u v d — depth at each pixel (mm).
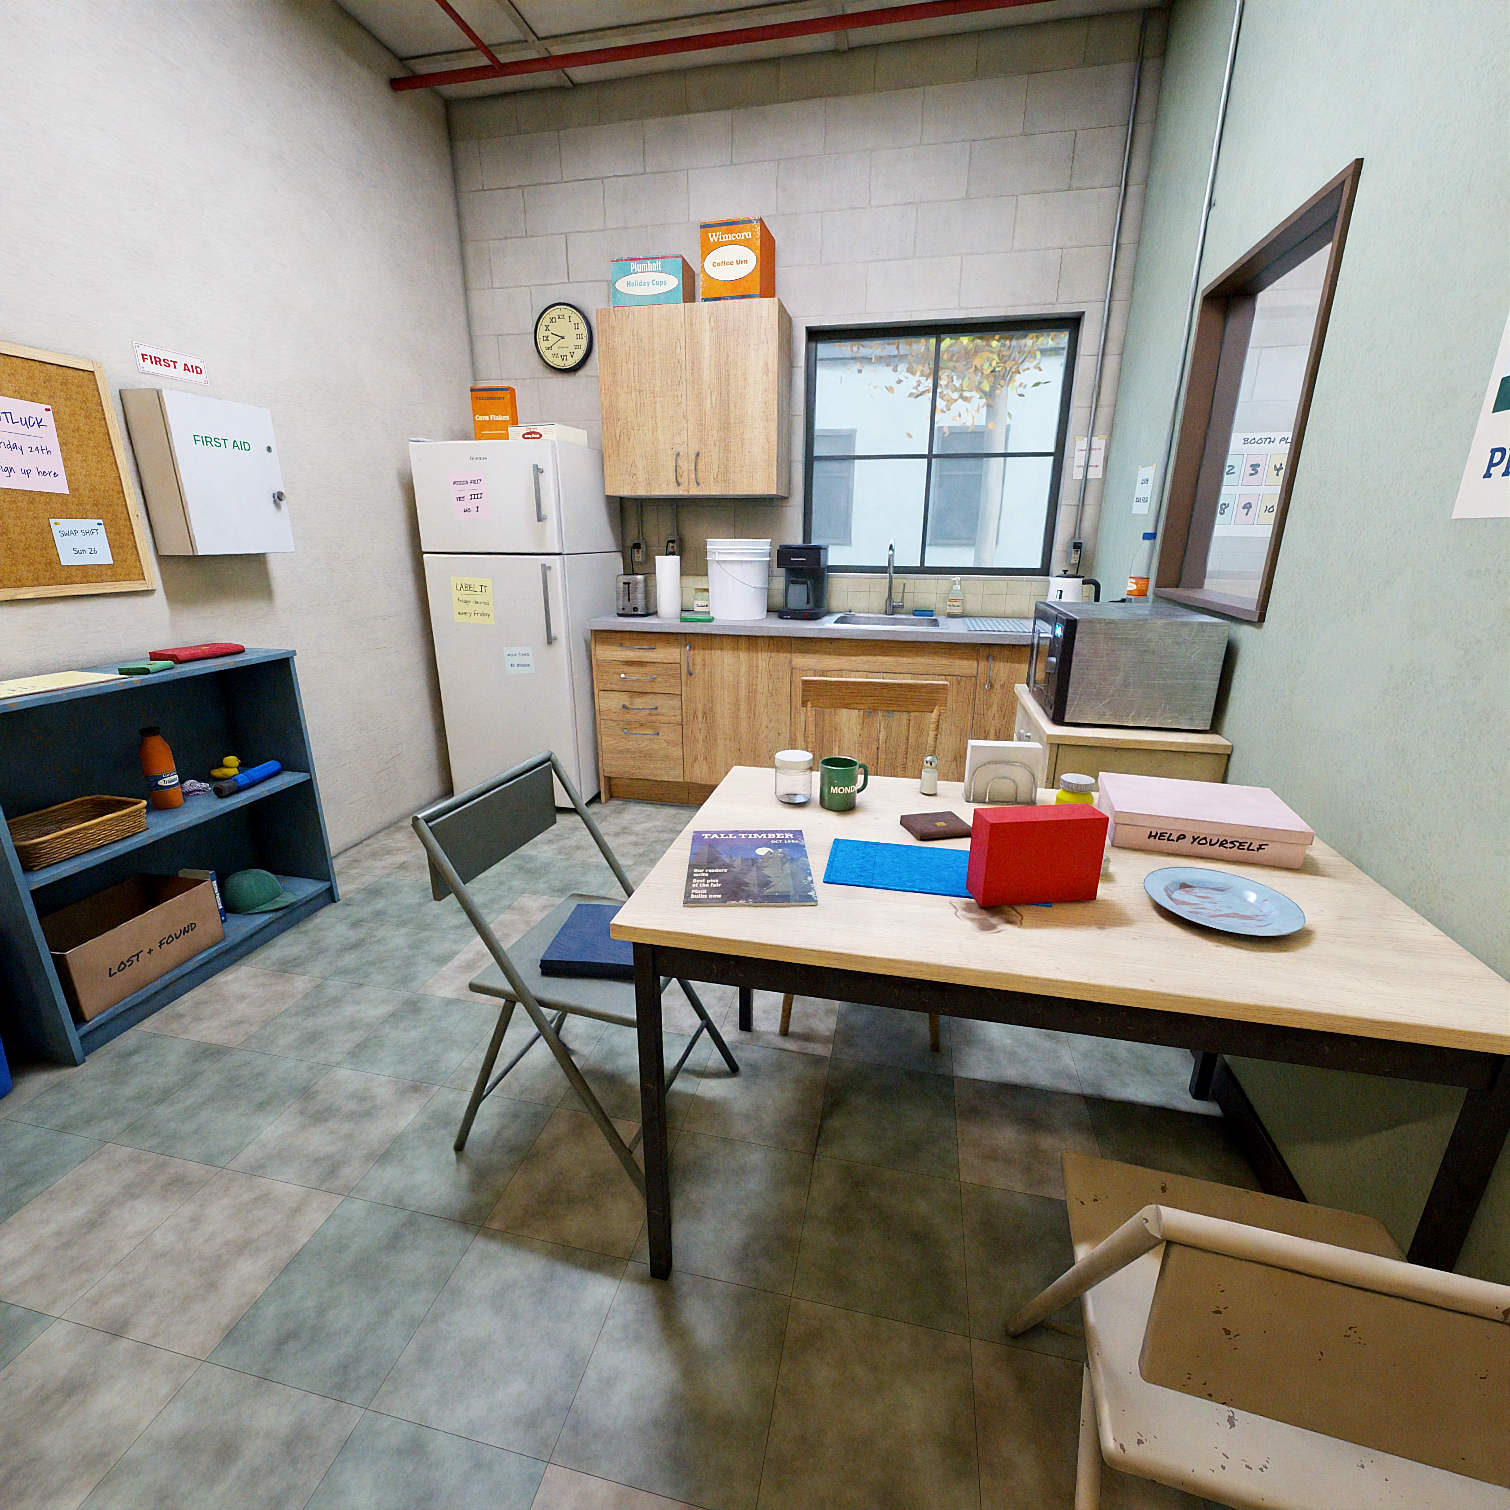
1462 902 1013
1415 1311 498
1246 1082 1576
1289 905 1063
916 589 3443
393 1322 1202
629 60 2980
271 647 2570
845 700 2043
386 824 3209
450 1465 1018
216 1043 1853
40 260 1832
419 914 2482
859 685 2025
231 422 2208
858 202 3044
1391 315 1259
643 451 3213
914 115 2915
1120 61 2730
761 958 1041
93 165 1932
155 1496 984
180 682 2247
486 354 3565
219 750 2391
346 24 2707
